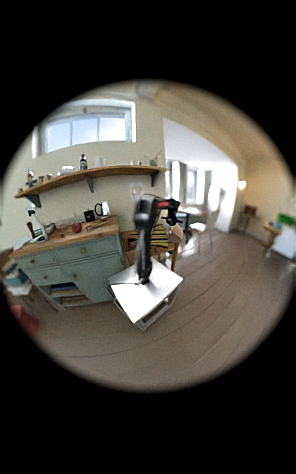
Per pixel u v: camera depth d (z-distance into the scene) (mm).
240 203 2103
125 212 927
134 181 818
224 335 342
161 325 572
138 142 627
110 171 576
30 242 334
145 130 572
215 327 439
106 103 289
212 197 2419
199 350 307
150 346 402
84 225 601
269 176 924
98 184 698
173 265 913
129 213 949
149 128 568
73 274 479
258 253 1156
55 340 252
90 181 591
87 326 493
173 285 447
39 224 320
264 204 1362
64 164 463
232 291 709
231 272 972
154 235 824
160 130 608
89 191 691
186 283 986
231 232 2289
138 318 292
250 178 1529
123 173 697
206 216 2685
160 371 214
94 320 568
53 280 421
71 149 424
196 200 2986
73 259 447
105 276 593
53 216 610
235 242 1715
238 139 757
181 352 328
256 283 646
